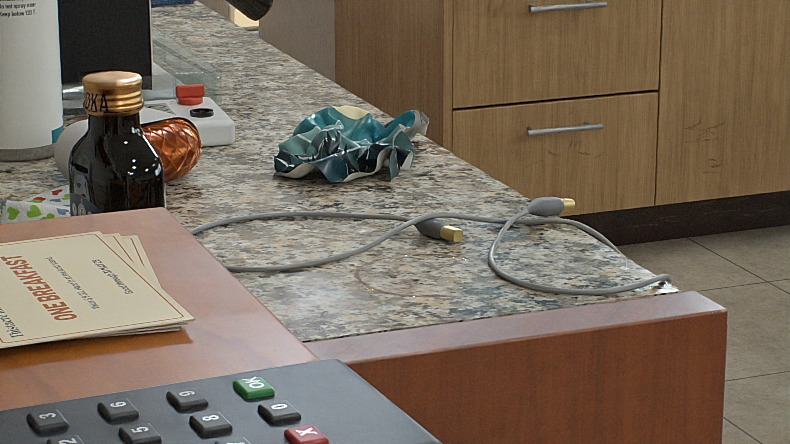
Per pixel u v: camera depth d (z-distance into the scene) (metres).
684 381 1.127
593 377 1.104
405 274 1.187
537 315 1.116
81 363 0.731
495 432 1.090
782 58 4.262
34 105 1.430
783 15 4.234
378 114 1.577
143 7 1.611
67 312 0.769
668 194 4.248
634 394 1.117
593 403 1.108
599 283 1.170
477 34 3.984
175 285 0.817
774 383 3.532
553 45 4.053
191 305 0.793
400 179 1.391
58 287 0.798
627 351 1.108
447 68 3.977
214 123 1.473
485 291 1.156
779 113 4.296
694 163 4.251
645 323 1.107
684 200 4.266
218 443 0.556
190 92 1.522
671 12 4.133
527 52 4.035
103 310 0.771
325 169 1.370
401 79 4.194
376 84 4.336
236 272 1.191
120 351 0.743
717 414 1.142
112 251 0.844
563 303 1.135
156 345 0.749
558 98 4.090
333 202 1.336
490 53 4.005
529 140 4.090
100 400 0.593
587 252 1.228
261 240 1.253
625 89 4.141
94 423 0.575
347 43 4.482
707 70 4.202
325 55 4.564
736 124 4.264
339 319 1.109
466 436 1.084
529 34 4.026
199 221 1.293
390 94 4.263
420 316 1.114
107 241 0.858
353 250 1.220
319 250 1.233
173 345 0.749
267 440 0.563
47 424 0.570
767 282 4.077
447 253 1.226
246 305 0.793
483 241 1.250
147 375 0.719
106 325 0.755
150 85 1.630
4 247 0.850
